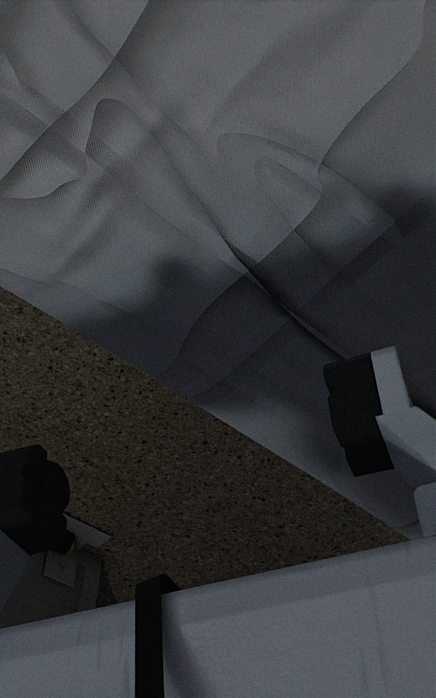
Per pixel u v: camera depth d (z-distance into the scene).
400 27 0.240
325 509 1.563
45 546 0.170
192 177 0.272
